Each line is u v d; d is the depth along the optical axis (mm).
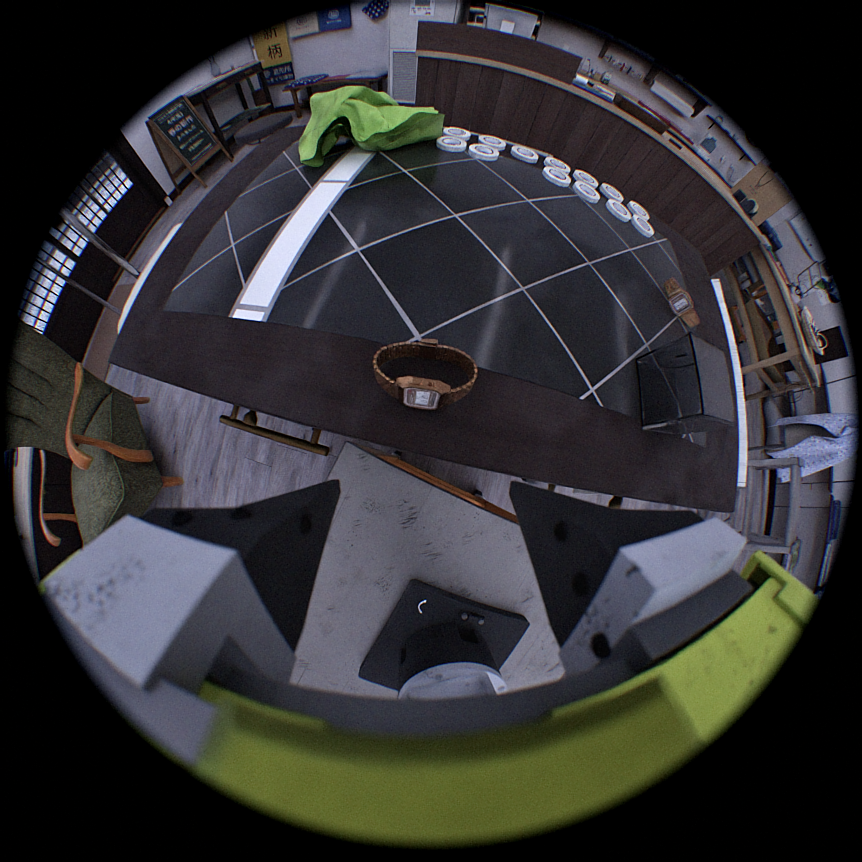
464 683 138
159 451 916
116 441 596
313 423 191
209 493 924
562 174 266
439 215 233
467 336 212
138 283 343
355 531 233
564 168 272
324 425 192
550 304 226
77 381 435
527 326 219
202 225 213
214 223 214
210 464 945
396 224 226
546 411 209
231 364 191
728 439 233
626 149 608
